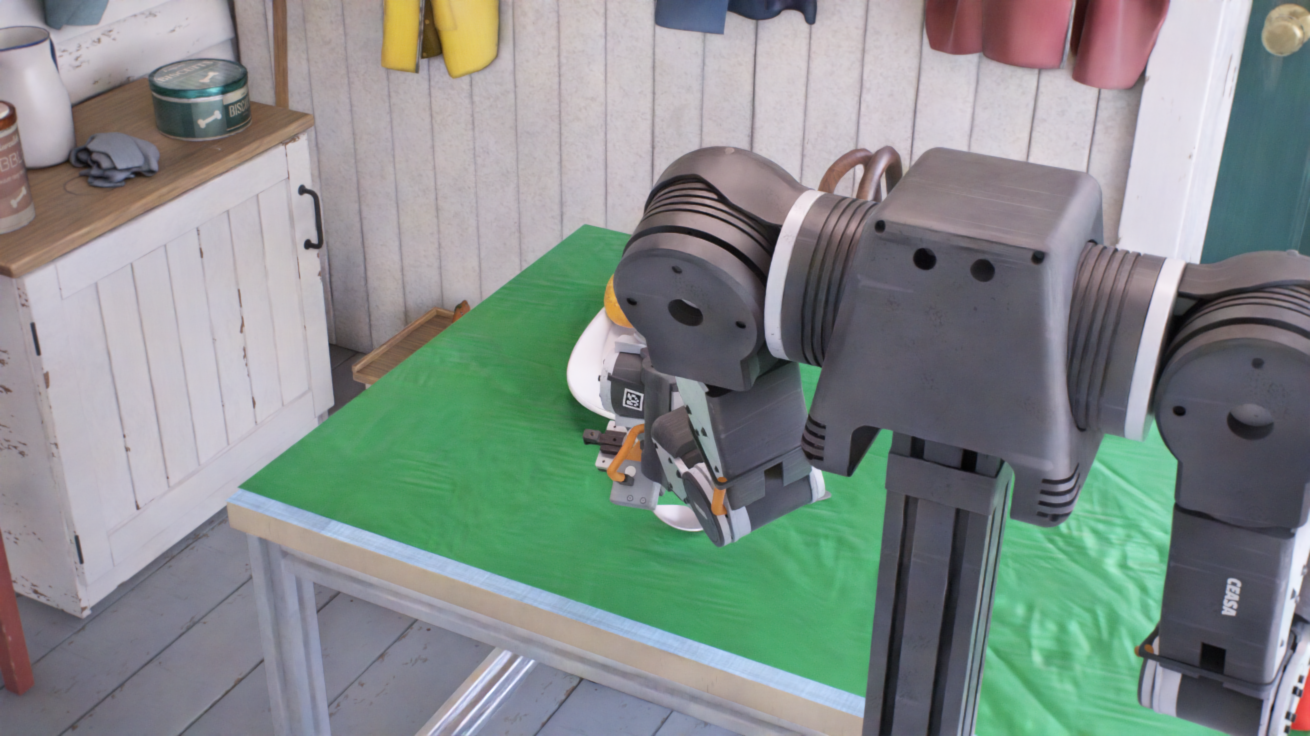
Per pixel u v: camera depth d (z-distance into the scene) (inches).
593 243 79.21
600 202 108.92
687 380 39.44
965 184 33.62
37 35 95.14
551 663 55.97
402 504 59.54
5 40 94.96
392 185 117.00
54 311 88.18
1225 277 32.33
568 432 64.02
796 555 57.08
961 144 94.78
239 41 117.72
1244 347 30.44
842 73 96.33
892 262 32.37
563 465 61.94
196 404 101.34
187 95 98.15
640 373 49.89
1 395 91.10
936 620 37.48
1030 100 91.59
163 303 96.32
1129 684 51.31
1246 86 91.10
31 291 86.33
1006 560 56.97
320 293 109.82
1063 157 92.20
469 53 104.01
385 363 112.36
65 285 88.44
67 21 99.73
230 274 101.23
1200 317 31.85
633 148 105.75
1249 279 31.83
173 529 103.72
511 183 111.78
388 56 104.59
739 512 42.14
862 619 54.00
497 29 105.08
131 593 99.76
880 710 39.47
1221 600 34.34
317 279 109.12
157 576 101.29
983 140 94.01
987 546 36.39
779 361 38.58
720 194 35.43
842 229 34.23
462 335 70.88
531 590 55.21
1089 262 32.63
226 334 102.31
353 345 126.36
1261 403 30.92
